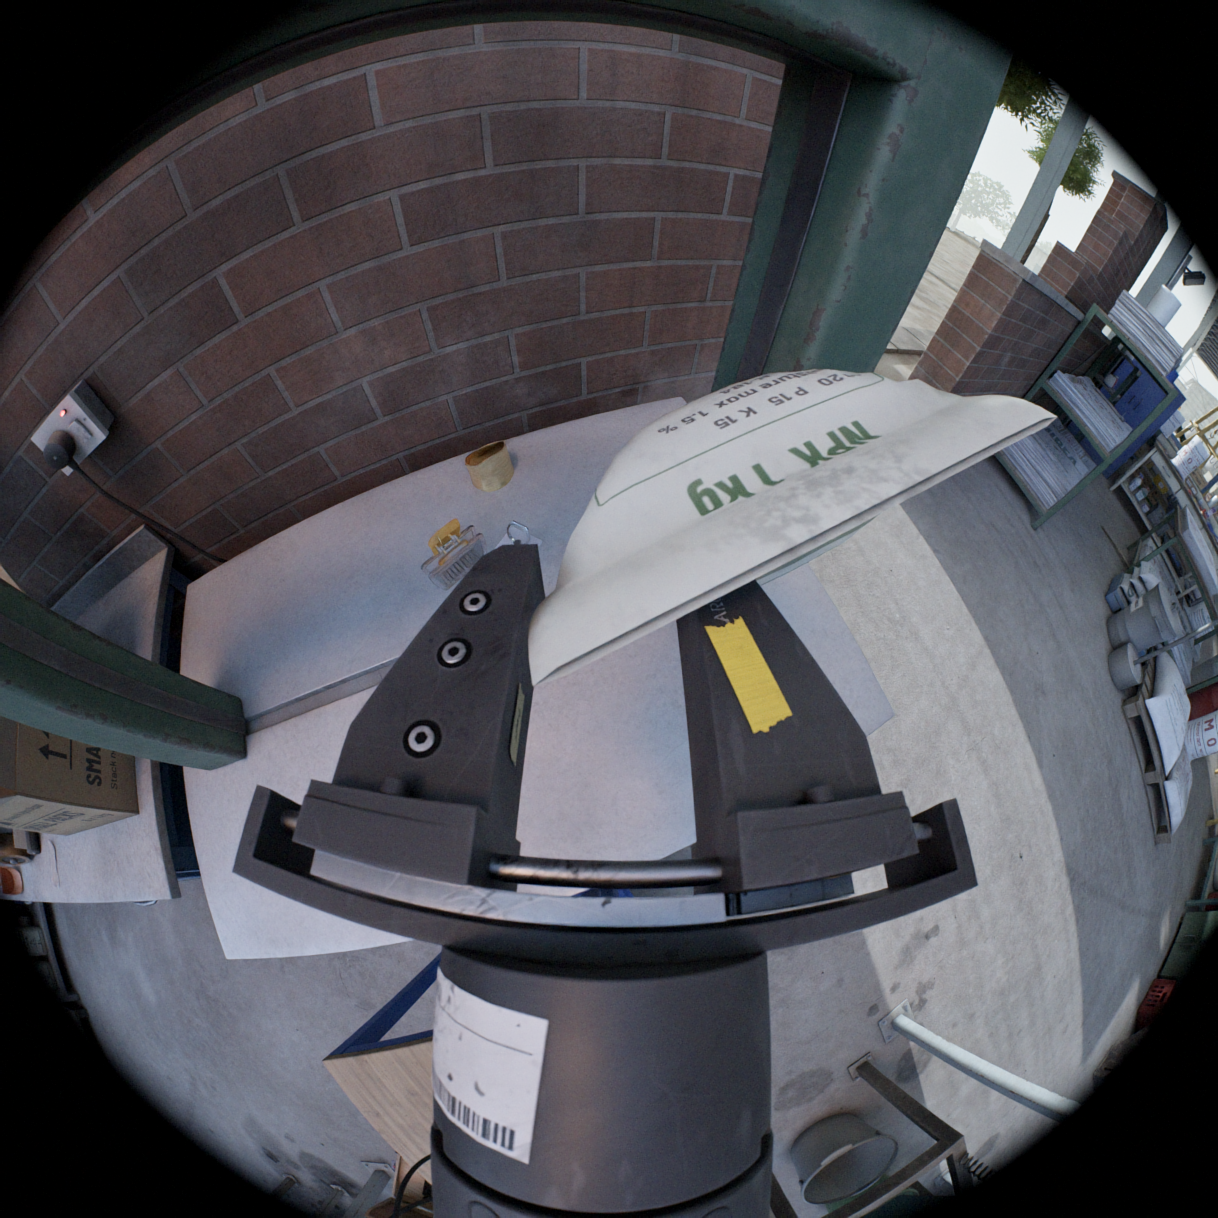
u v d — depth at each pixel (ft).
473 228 1.170
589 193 1.189
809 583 1.672
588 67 0.633
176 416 1.069
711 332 2.164
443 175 0.906
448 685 0.259
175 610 1.917
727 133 0.998
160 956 1.873
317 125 0.485
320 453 1.772
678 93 0.791
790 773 0.222
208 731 1.035
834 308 0.573
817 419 0.340
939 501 5.558
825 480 0.281
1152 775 2.984
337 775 0.209
